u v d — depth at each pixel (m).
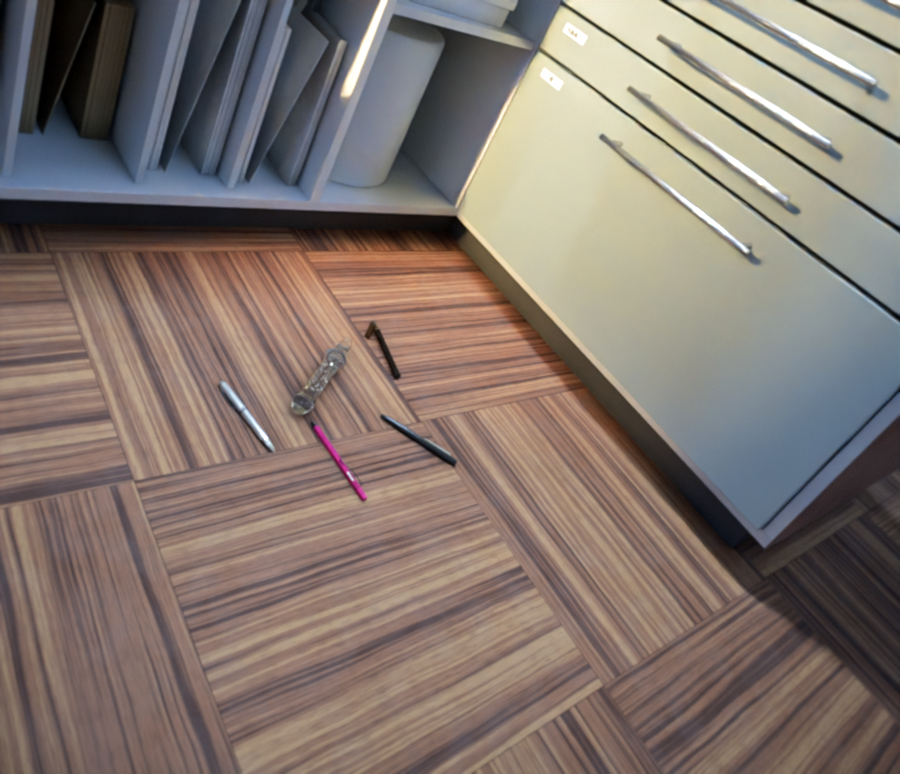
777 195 1.072
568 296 1.417
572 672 0.929
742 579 1.206
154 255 1.245
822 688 1.085
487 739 0.814
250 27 1.192
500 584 0.992
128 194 1.184
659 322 1.271
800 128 1.045
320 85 1.324
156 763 0.668
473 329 1.475
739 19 1.153
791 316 1.104
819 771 0.964
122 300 1.126
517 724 0.842
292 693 0.767
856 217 1.034
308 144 1.381
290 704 0.757
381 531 0.981
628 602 1.062
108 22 1.154
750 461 1.156
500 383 1.365
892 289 1.003
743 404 1.162
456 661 0.874
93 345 1.031
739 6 1.109
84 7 1.152
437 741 0.789
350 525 0.968
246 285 1.283
